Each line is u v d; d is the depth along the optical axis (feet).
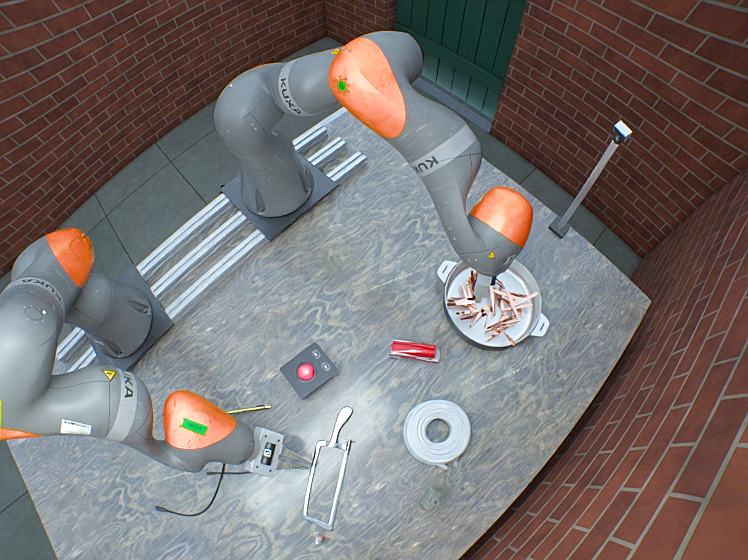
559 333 3.733
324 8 9.300
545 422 3.393
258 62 9.284
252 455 2.648
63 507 2.994
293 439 3.376
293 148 3.745
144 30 6.362
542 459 3.254
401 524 3.065
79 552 2.845
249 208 4.105
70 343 3.559
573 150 7.040
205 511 3.074
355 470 3.268
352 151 4.634
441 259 4.062
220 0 7.088
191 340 3.736
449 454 3.142
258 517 3.077
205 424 2.325
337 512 3.114
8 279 7.239
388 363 3.650
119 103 7.113
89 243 2.664
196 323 3.807
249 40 8.532
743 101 4.119
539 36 5.783
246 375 3.605
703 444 1.798
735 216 3.707
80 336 3.594
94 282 3.048
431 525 3.055
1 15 4.878
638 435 2.559
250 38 8.505
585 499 2.504
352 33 9.364
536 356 3.648
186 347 3.707
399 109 2.140
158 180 8.178
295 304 3.883
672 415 2.306
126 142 7.974
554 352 3.658
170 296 3.923
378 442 3.367
